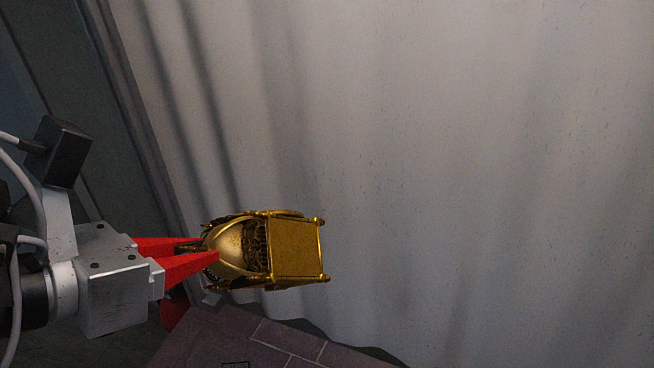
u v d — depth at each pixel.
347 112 0.573
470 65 0.484
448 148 0.549
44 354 1.780
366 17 0.498
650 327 0.593
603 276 0.575
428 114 0.526
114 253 0.411
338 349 0.884
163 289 0.431
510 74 0.466
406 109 0.539
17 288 0.351
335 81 0.552
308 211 0.717
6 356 0.349
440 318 0.756
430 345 0.802
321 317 0.886
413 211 0.624
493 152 0.527
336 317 0.846
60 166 0.357
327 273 0.777
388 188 0.629
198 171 0.759
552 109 0.483
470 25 0.458
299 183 0.691
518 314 0.682
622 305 0.595
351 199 0.660
